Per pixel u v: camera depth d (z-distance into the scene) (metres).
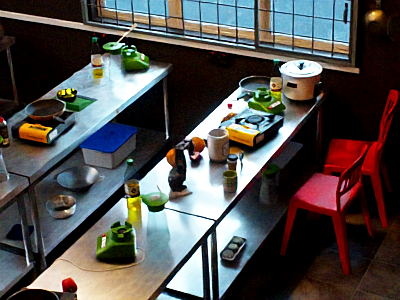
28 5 7.254
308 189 5.731
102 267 4.469
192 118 7.011
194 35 6.636
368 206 6.295
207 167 5.295
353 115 6.324
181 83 6.901
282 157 6.220
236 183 5.025
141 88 6.308
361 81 6.169
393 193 6.431
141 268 4.448
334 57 6.129
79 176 6.392
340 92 6.286
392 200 6.350
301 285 5.546
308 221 6.163
